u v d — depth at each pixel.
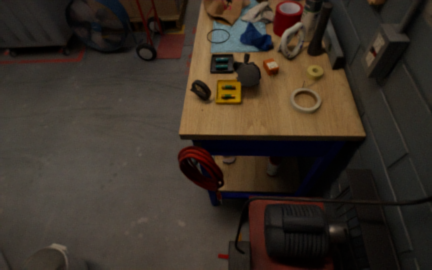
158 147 1.811
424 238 0.492
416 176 0.520
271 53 0.961
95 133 1.925
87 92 2.193
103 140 1.882
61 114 2.065
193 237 1.441
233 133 0.762
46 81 2.319
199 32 1.073
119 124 1.959
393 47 0.554
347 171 0.649
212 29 1.079
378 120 0.666
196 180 1.057
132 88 2.179
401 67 0.571
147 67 2.324
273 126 0.766
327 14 0.795
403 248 0.554
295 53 0.926
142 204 1.575
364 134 0.727
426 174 0.490
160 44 2.499
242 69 0.767
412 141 0.533
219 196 1.216
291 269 0.771
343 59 0.895
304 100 0.816
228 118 0.796
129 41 2.582
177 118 1.952
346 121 0.758
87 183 1.685
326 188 1.060
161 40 2.536
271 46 0.985
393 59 0.582
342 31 0.902
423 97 0.504
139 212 1.547
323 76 0.872
